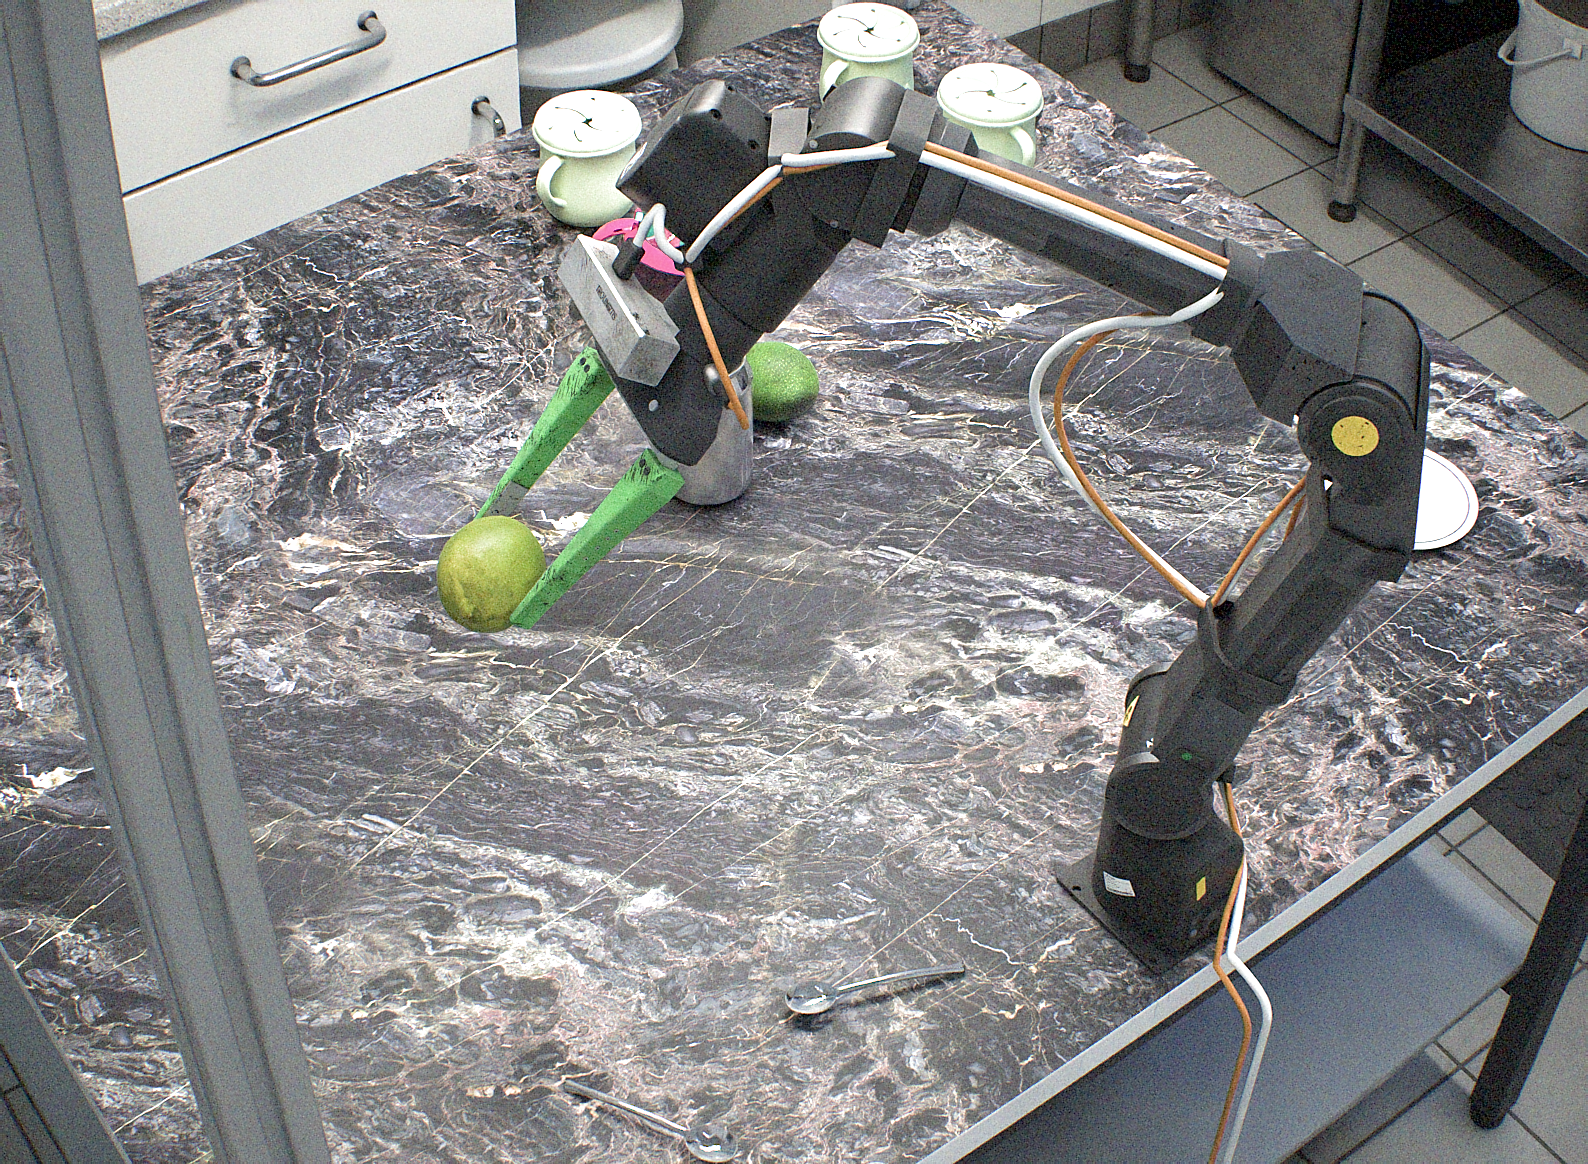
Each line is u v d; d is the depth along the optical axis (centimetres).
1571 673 156.0
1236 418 175.1
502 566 120.4
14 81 56.2
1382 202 327.1
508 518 123.3
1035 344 180.9
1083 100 207.7
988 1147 134.7
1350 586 118.7
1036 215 109.9
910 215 111.2
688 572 161.3
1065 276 187.6
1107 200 111.8
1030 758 149.5
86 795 144.7
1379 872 150.6
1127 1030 135.2
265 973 82.4
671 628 157.3
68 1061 130.4
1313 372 108.9
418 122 214.9
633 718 151.2
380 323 181.2
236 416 172.7
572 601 159.0
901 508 166.6
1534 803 243.2
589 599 159.2
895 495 167.6
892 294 185.2
